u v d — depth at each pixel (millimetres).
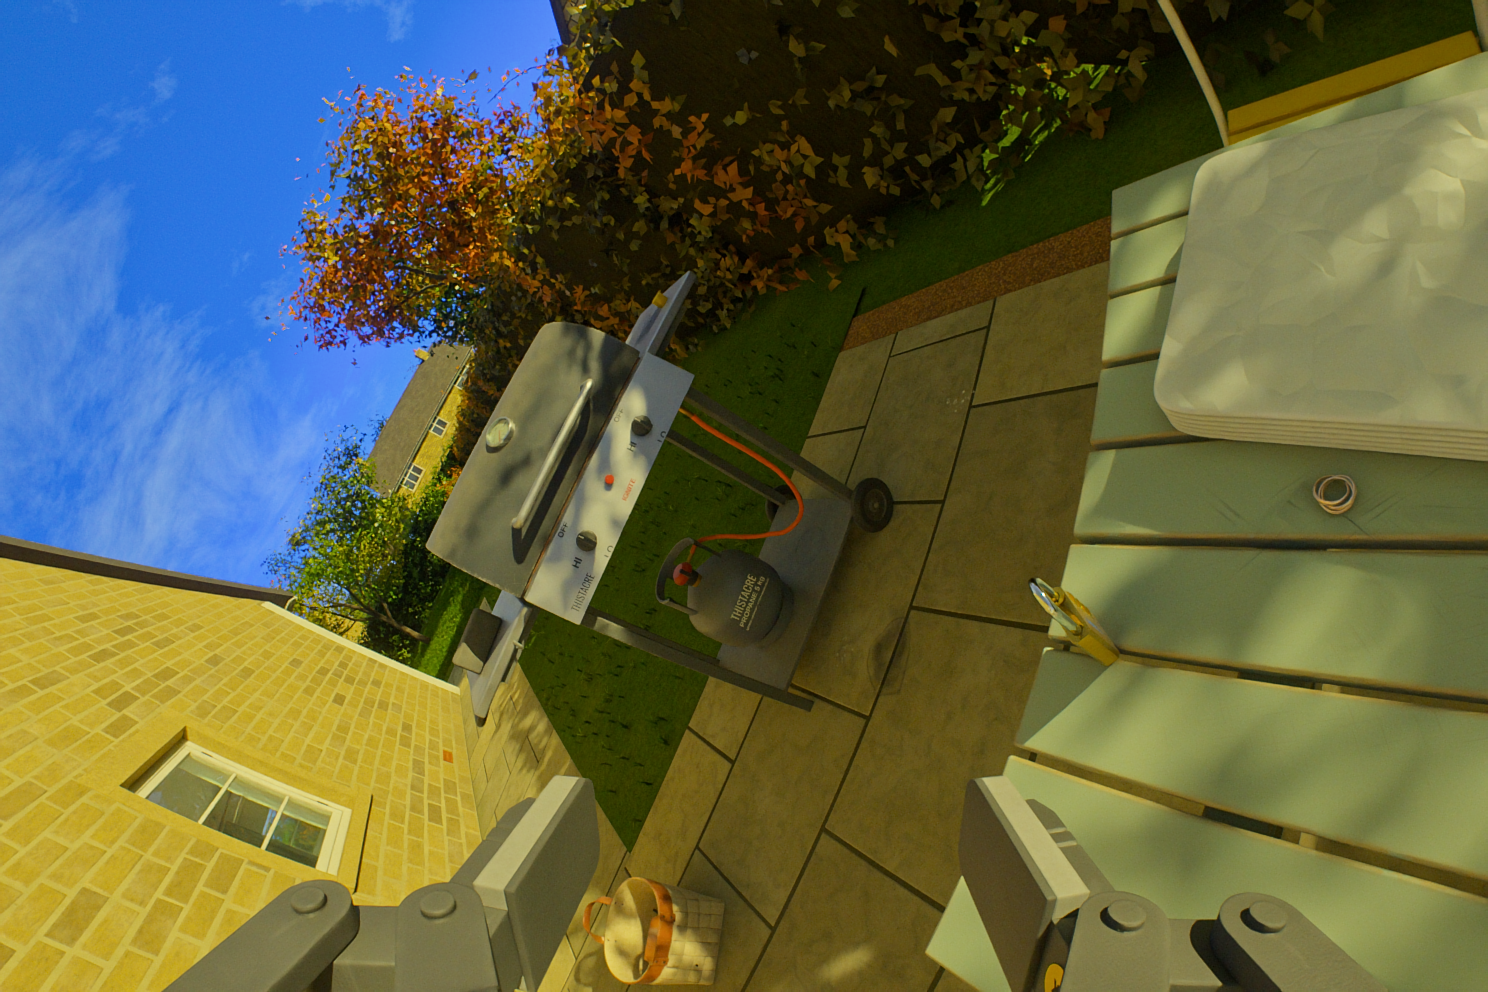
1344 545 204
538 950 70
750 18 1637
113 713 2114
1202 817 209
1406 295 174
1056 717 312
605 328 4315
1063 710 310
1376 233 193
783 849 1313
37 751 1483
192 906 1425
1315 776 169
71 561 3045
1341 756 162
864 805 1189
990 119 1722
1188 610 267
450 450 18763
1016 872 67
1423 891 107
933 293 1952
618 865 1879
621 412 1238
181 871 1545
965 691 1128
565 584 1160
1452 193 152
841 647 1533
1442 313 155
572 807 91
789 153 2044
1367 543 191
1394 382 174
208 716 2767
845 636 1541
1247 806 191
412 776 3698
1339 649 183
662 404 1266
